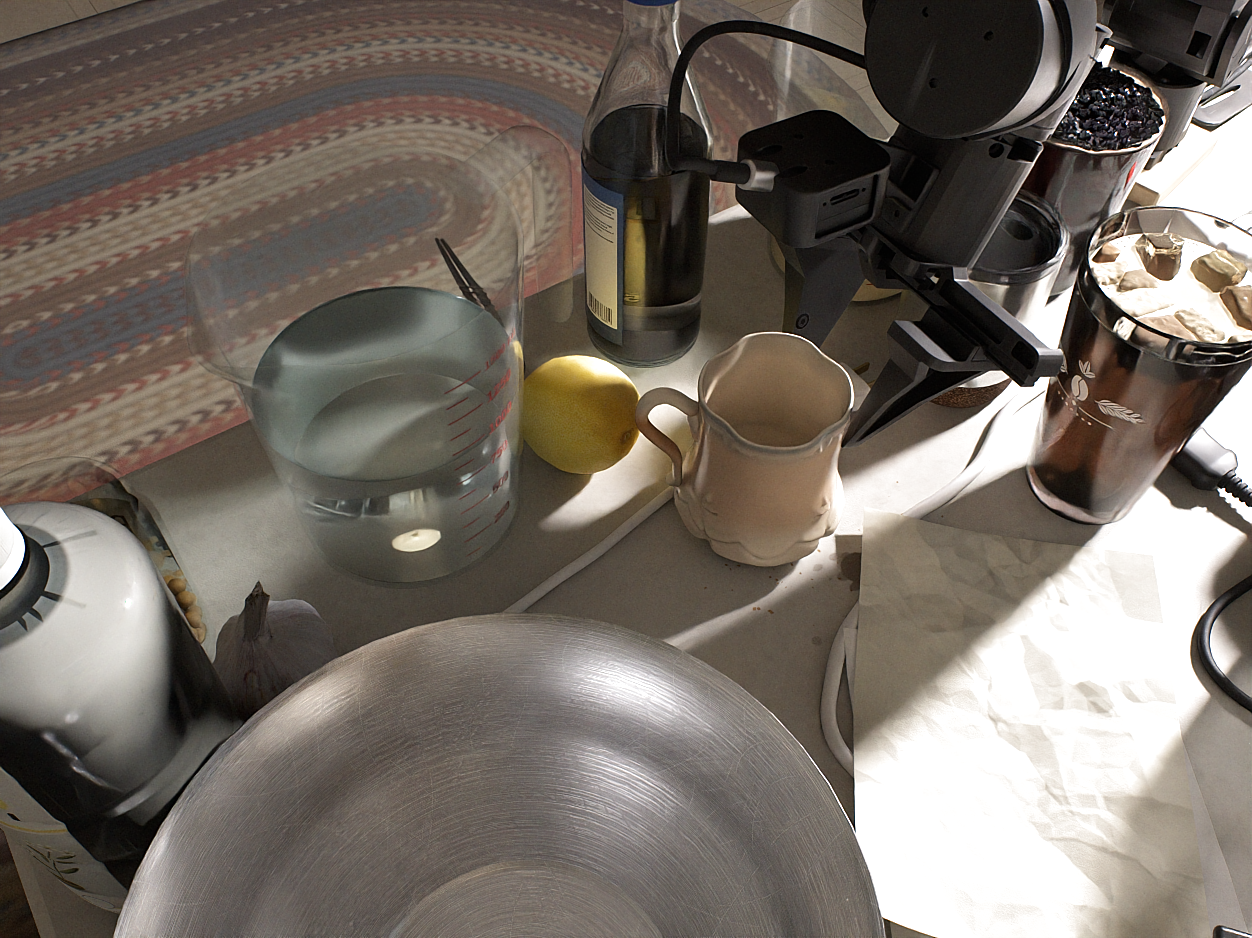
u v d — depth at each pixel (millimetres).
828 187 420
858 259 550
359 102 2046
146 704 354
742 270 709
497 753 465
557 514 593
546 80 2095
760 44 2178
